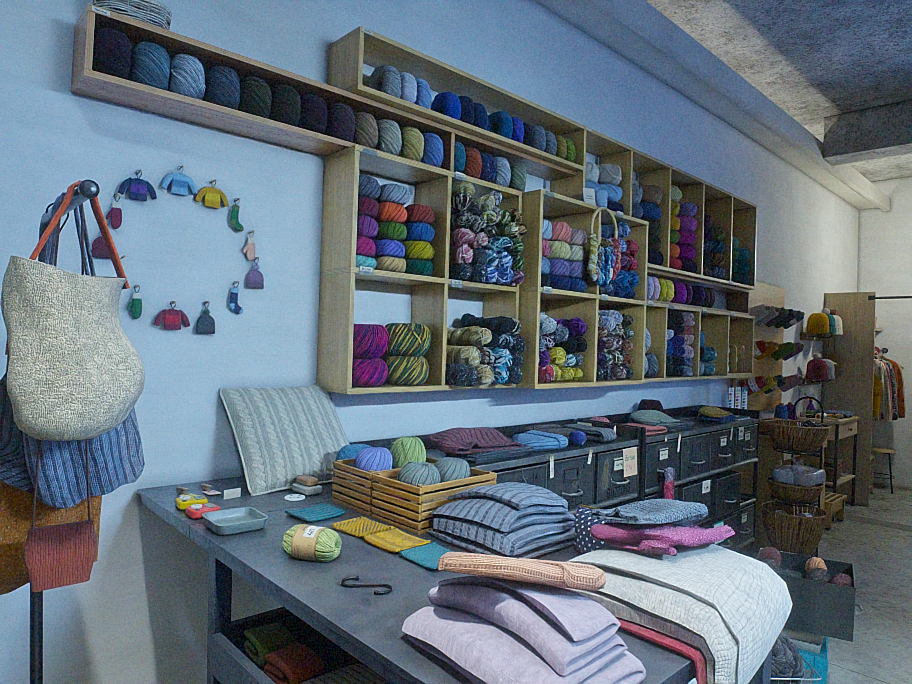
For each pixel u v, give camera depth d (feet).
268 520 4.942
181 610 6.080
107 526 5.609
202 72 5.707
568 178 9.689
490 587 3.024
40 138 5.184
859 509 18.499
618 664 2.682
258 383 6.612
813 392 19.327
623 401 11.598
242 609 6.522
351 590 3.621
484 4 8.859
